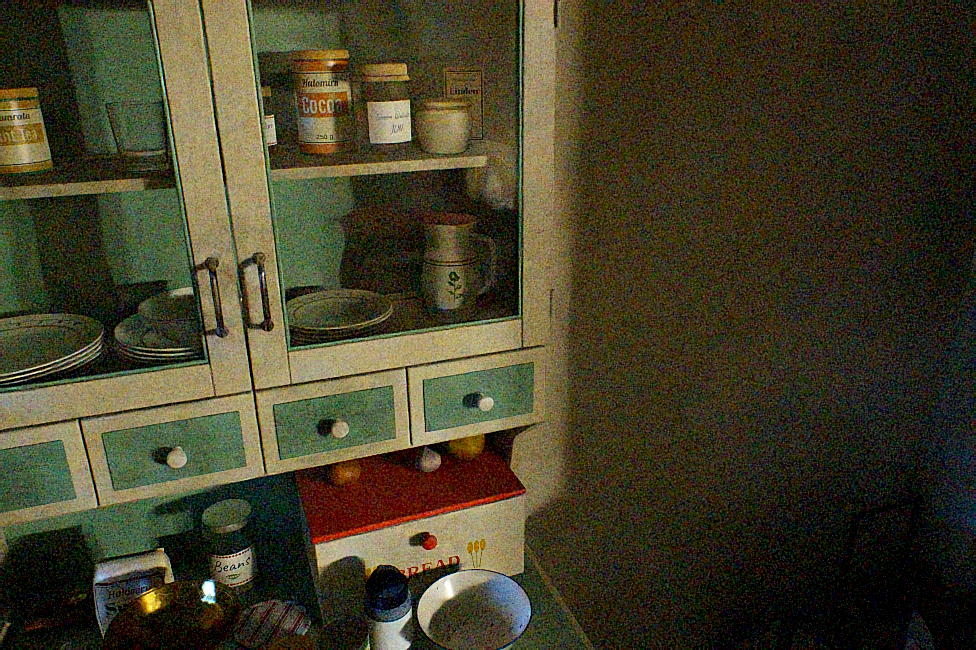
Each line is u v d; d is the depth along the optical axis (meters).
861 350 1.889
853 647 2.048
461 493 1.283
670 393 1.713
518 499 1.295
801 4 1.493
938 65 1.669
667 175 1.516
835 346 1.851
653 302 1.610
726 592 2.019
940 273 1.896
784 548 2.043
